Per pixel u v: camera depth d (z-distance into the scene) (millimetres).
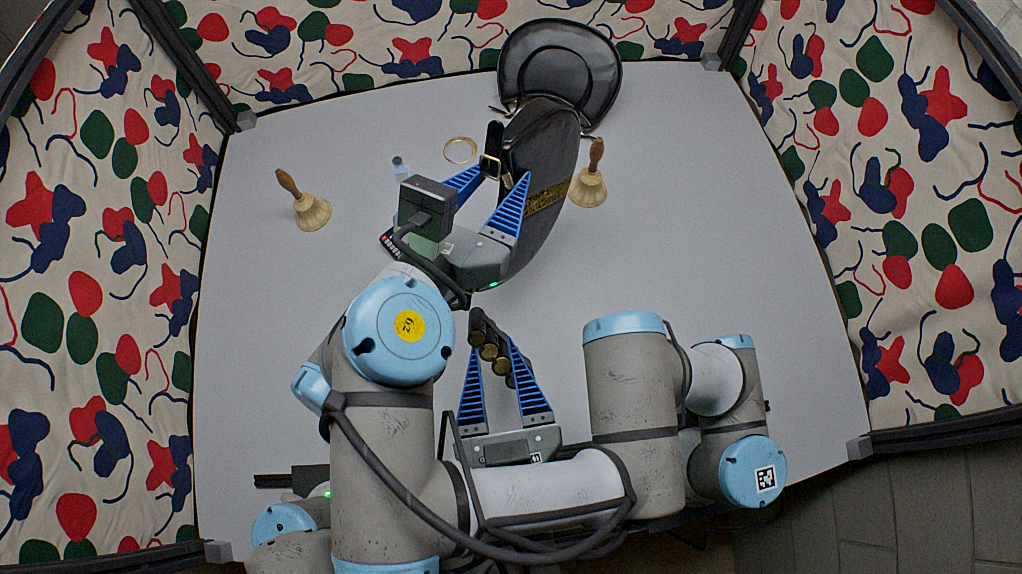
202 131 816
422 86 933
